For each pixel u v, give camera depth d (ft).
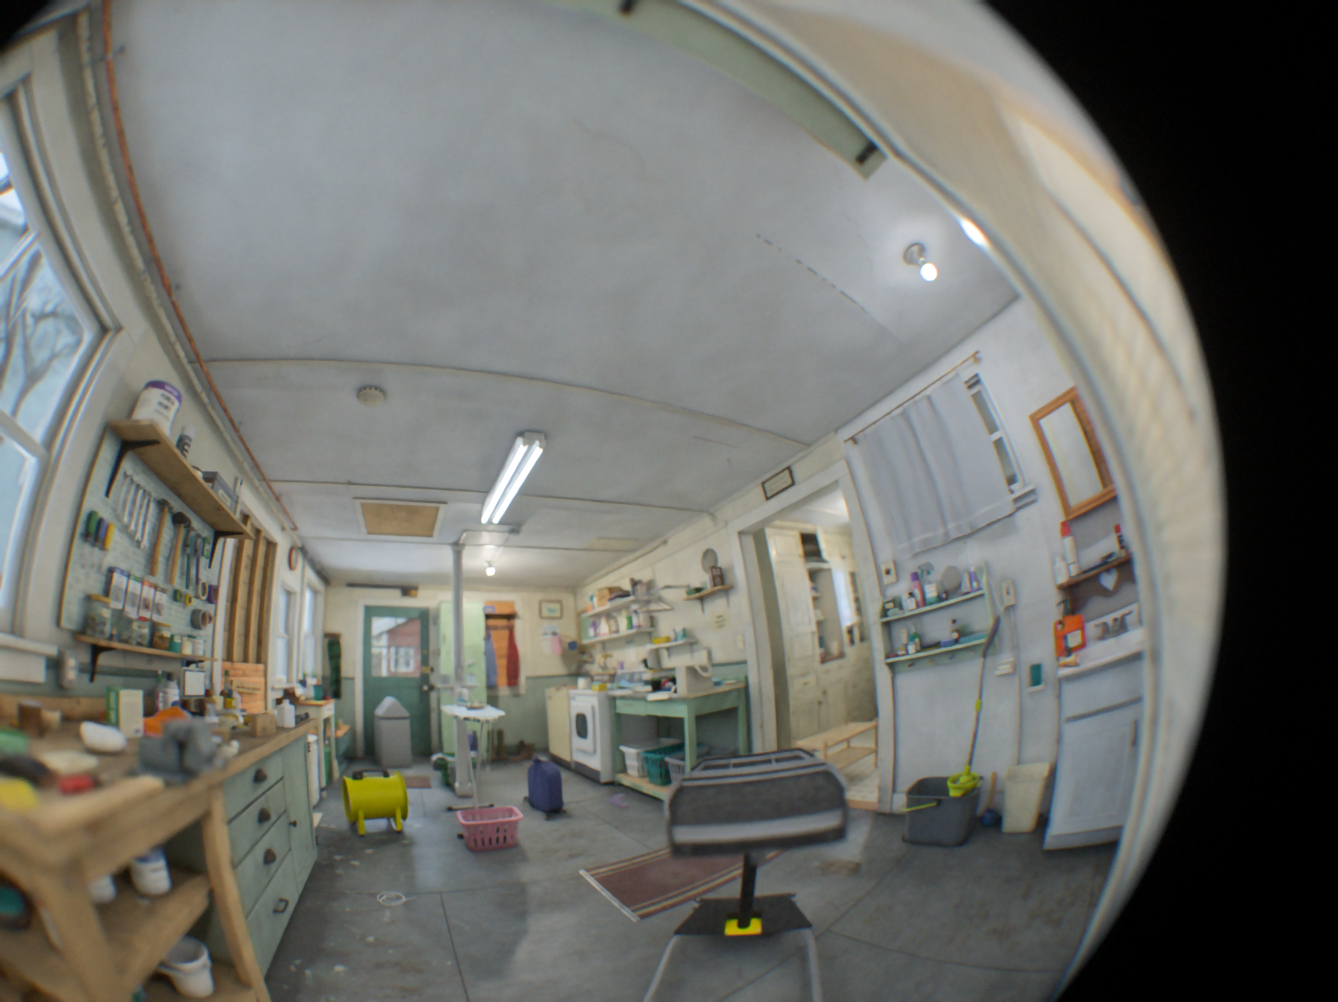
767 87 1.248
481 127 2.295
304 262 3.419
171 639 4.240
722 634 10.101
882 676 5.335
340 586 17.232
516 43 1.527
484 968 3.000
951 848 2.327
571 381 5.818
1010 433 2.992
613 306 4.413
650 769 9.625
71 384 2.306
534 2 1.152
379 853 6.242
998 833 1.806
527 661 18.429
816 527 11.791
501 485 8.577
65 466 2.243
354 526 11.112
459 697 10.802
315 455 7.340
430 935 3.667
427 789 11.119
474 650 16.558
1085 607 1.596
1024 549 2.838
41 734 1.354
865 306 3.705
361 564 14.943
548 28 1.387
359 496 9.263
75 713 2.180
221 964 1.711
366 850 6.303
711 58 1.163
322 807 8.478
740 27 0.760
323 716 10.168
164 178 1.857
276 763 4.057
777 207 2.760
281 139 2.014
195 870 2.109
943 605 4.333
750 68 1.146
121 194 1.735
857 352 4.584
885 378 5.000
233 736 3.512
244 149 1.970
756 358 5.106
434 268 3.799
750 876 2.997
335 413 6.161
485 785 11.716
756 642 8.858
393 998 2.285
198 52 0.834
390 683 16.518
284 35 1.052
